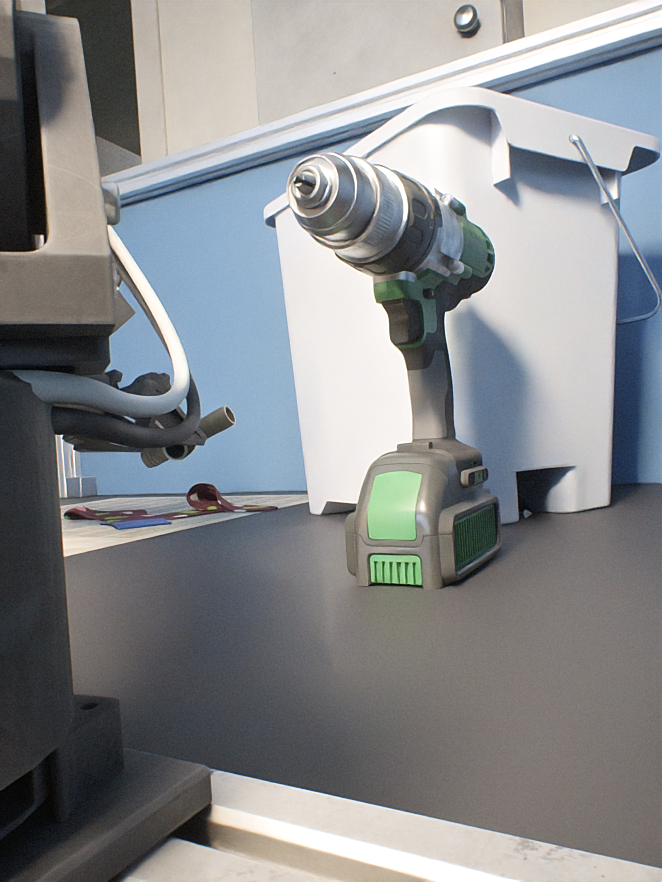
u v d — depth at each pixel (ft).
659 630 0.896
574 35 2.747
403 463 1.286
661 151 2.720
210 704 0.745
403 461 1.288
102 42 8.768
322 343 2.298
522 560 1.407
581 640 0.877
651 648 0.830
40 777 0.295
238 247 3.710
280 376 3.616
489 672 0.785
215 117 4.609
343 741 0.634
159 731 0.683
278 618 1.081
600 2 3.490
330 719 0.685
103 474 4.266
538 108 1.836
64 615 0.320
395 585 1.257
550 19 3.604
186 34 4.692
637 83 2.751
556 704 0.685
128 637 1.029
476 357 1.839
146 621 1.116
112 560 1.748
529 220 1.932
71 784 0.310
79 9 8.082
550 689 0.724
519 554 1.473
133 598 1.292
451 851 0.294
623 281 2.806
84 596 1.339
